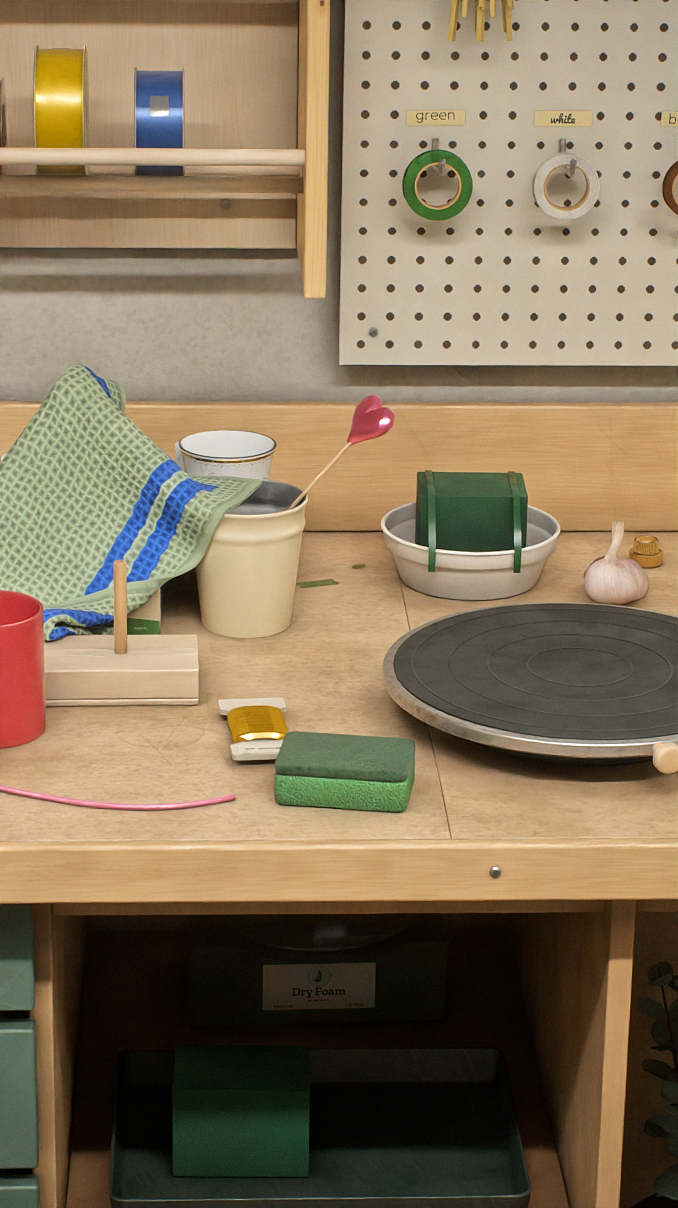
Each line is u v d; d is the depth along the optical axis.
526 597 2.474
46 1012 2.112
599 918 2.143
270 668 2.308
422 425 2.598
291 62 2.490
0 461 2.592
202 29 2.477
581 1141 2.245
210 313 2.581
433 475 2.509
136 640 2.278
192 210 2.530
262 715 2.171
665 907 2.106
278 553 2.347
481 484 2.486
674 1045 2.449
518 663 2.210
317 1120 2.425
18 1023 2.100
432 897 2.010
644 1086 2.844
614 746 2.066
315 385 2.608
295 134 2.512
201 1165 2.332
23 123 2.498
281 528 2.338
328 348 2.597
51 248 2.555
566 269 2.545
